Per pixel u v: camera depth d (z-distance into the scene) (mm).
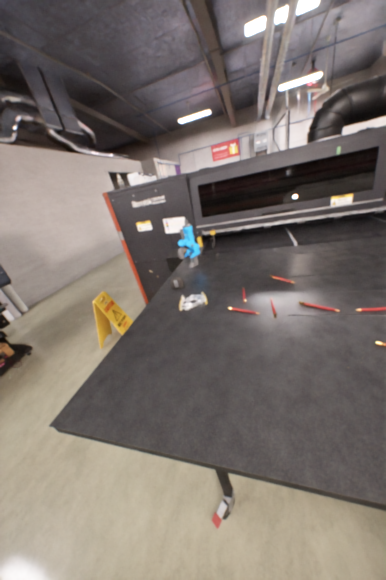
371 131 1207
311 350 560
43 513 1026
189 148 9572
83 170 4961
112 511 983
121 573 813
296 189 2068
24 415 1575
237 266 1200
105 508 998
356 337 570
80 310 3075
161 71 5151
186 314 842
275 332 649
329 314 676
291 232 1614
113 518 960
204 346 654
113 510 985
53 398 1669
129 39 3941
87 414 516
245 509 904
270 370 528
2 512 1061
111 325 2517
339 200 1381
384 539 766
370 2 4252
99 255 5305
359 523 811
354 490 311
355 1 4155
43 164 4013
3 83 4037
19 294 3479
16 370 2086
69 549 898
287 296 818
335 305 711
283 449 374
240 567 772
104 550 876
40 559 888
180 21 3793
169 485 1029
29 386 1845
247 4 3763
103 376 621
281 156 1365
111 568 829
